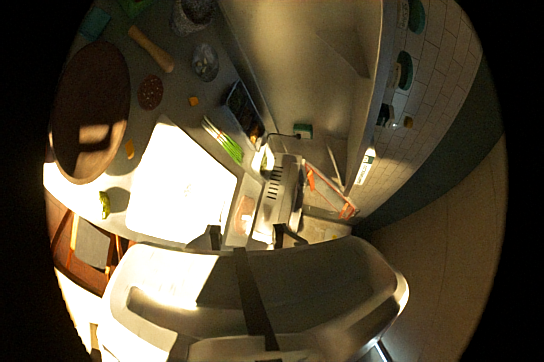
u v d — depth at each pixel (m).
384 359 0.546
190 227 0.426
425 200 0.777
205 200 0.488
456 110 0.162
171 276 0.053
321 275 0.070
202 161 0.455
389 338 0.715
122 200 0.198
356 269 0.070
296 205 1.151
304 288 0.062
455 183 0.384
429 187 0.625
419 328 0.366
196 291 0.052
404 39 0.187
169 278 0.052
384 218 1.585
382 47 0.123
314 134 0.794
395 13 0.068
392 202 1.105
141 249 0.059
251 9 0.306
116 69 0.100
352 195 1.336
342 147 0.716
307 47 0.390
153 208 0.288
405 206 1.048
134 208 0.228
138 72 0.180
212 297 0.051
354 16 0.232
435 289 0.387
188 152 0.393
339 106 0.559
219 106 0.503
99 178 0.125
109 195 0.157
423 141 0.419
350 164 0.511
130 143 0.200
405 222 1.245
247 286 0.053
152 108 0.251
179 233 0.381
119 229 0.184
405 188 0.814
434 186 0.579
